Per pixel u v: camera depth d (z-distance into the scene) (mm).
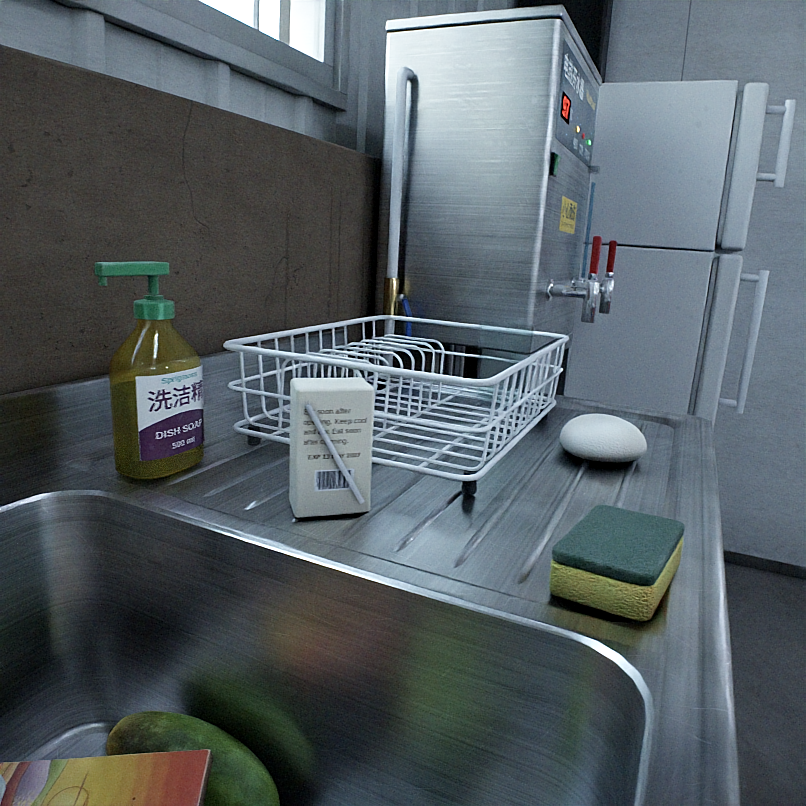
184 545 462
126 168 623
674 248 1412
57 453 570
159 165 661
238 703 465
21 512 466
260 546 430
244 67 917
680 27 1920
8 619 463
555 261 1107
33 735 489
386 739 410
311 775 444
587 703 341
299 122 1083
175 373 528
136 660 509
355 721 419
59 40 668
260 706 455
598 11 2006
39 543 481
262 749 462
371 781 421
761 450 2076
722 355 1410
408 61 1010
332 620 413
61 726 512
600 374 1538
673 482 596
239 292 816
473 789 387
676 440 743
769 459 2071
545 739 360
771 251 1945
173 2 793
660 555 374
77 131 566
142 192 647
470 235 1027
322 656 422
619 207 1440
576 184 1179
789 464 2047
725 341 1402
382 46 1310
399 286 1101
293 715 442
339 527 472
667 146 1369
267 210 841
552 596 392
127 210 633
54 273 570
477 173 1000
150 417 517
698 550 451
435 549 446
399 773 410
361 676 410
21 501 467
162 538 472
